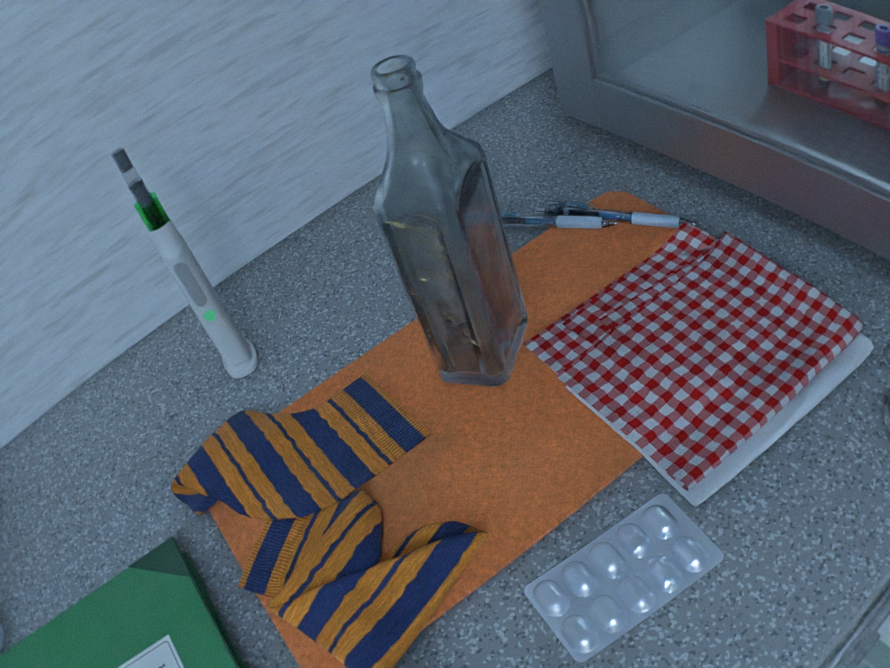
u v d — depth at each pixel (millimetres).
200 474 540
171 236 543
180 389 640
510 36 812
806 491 443
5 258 581
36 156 561
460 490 501
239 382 628
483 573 456
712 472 464
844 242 574
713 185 657
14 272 592
